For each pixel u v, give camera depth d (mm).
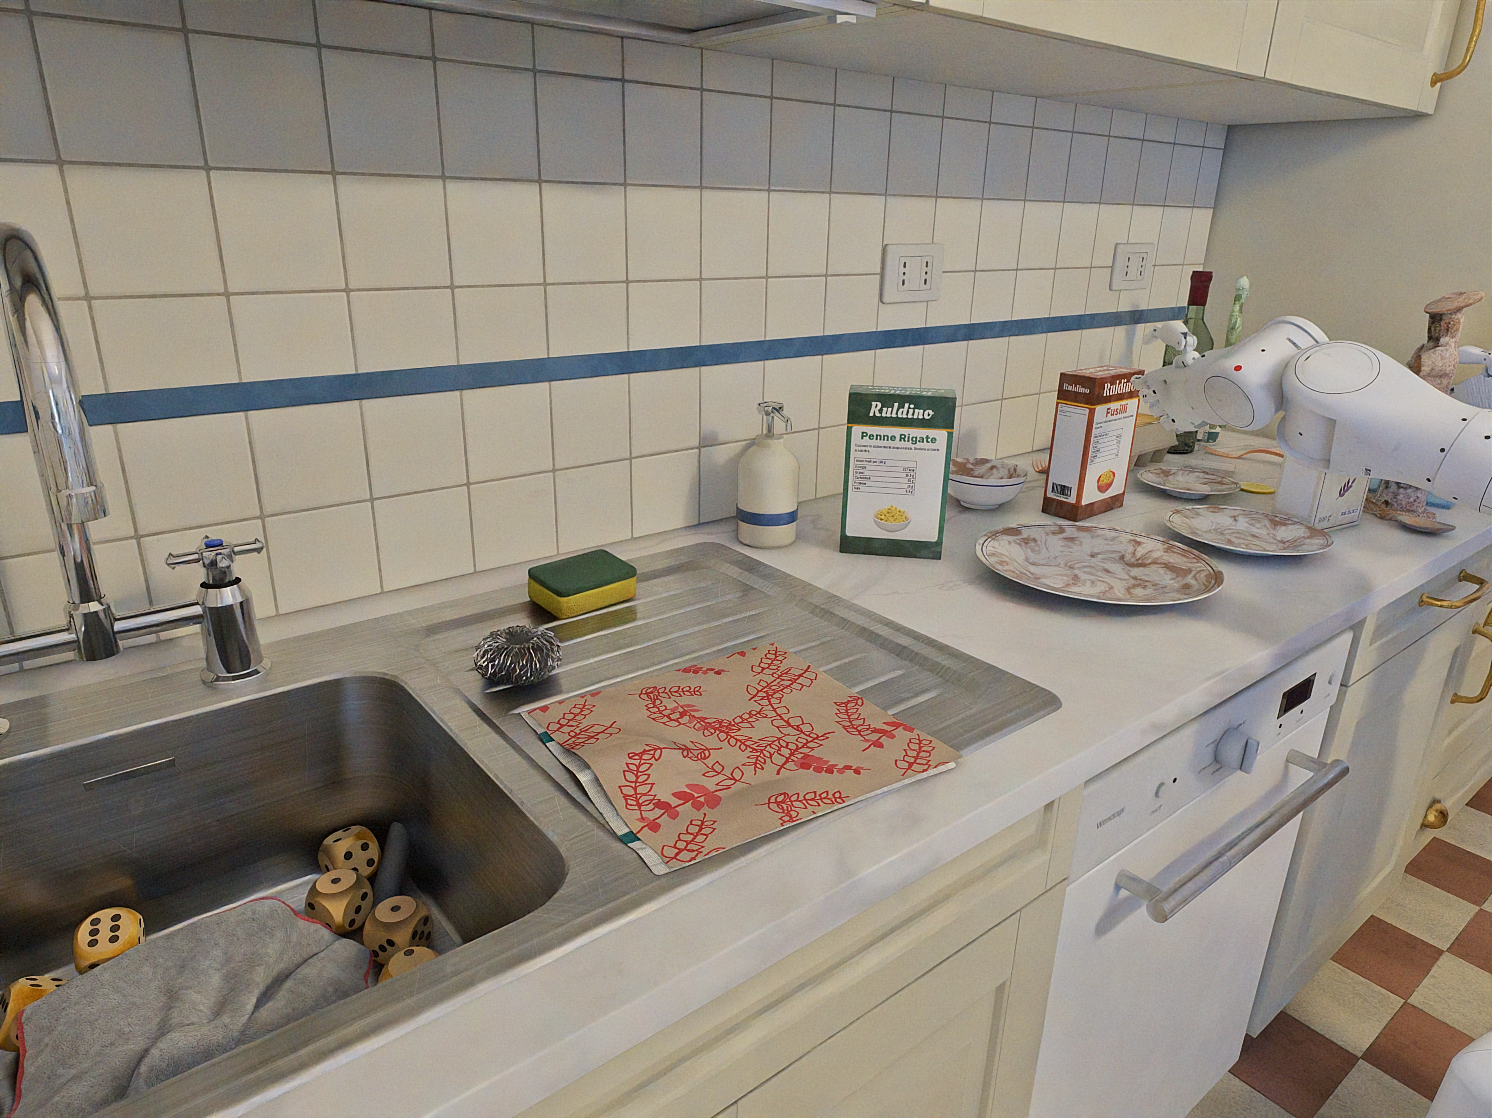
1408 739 1492
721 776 677
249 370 846
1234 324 1387
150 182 763
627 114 1001
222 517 866
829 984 671
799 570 1070
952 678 834
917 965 731
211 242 801
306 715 798
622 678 822
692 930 533
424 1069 444
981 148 1346
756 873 580
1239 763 1000
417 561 994
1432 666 1483
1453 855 2085
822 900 563
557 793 650
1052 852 820
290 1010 643
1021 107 1374
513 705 776
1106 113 1500
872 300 1297
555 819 623
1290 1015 1655
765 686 806
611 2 850
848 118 1184
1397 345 1592
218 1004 654
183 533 850
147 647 851
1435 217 1517
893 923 694
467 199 922
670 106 1029
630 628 922
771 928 539
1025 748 724
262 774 786
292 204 830
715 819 626
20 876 694
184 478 838
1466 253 1495
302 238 843
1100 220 1568
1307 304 1686
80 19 710
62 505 526
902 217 1288
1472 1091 1093
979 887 770
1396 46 1351
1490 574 1519
